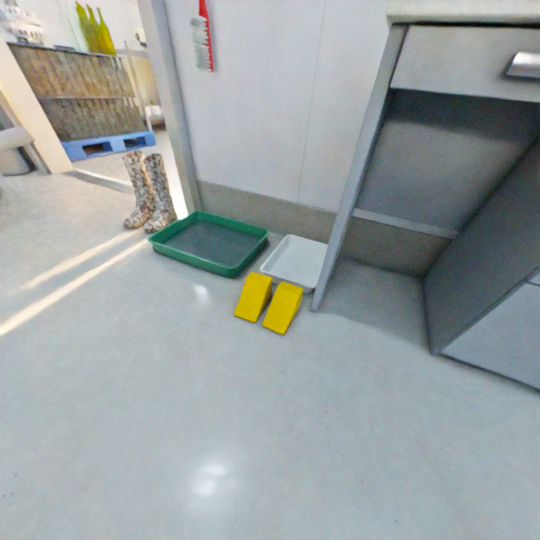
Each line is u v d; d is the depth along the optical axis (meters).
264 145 1.081
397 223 1.071
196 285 1.012
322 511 0.502
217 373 0.718
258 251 1.223
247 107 1.004
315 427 0.625
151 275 1.039
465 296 0.740
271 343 0.816
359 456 0.583
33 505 0.476
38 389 0.644
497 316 0.608
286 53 0.836
